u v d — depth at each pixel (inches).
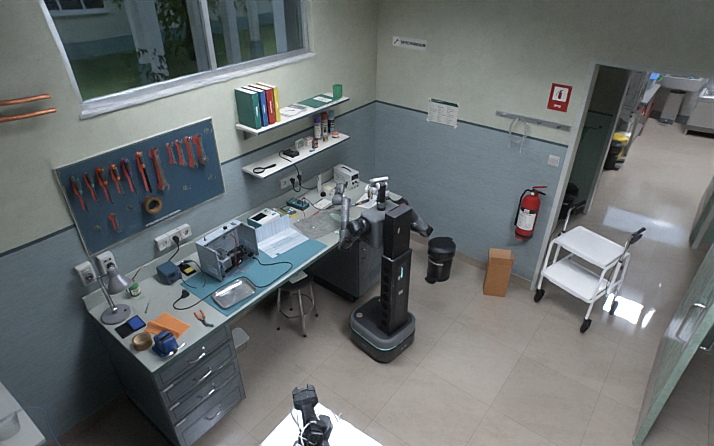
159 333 97.39
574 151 139.32
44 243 95.73
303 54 139.35
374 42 162.39
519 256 164.91
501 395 129.47
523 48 133.14
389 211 117.22
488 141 152.91
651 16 111.28
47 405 109.16
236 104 123.57
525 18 129.20
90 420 119.66
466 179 164.74
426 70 156.04
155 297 112.10
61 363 107.98
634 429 120.59
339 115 160.36
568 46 125.38
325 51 144.10
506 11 131.60
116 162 101.79
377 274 162.98
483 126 151.71
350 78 158.43
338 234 135.79
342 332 149.46
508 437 118.54
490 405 126.70
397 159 180.91
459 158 162.78
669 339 126.38
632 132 261.42
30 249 93.99
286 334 148.72
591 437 118.47
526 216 148.70
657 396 107.56
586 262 182.13
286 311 157.72
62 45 88.16
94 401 118.90
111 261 107.31
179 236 121.33
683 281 172.23
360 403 127.08
